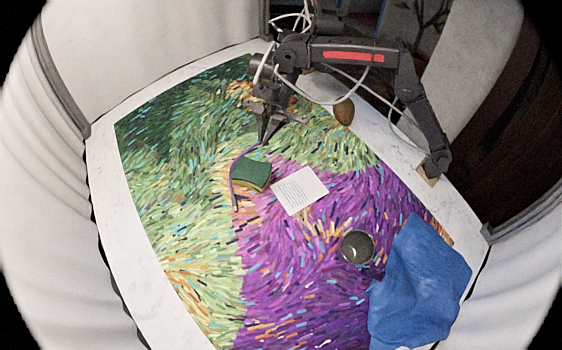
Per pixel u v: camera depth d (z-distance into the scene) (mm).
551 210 220
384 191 584
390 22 2435
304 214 546
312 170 607
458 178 1520
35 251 174
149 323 384
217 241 504
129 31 541
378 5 3587
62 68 407
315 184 586
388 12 2334
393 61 355
